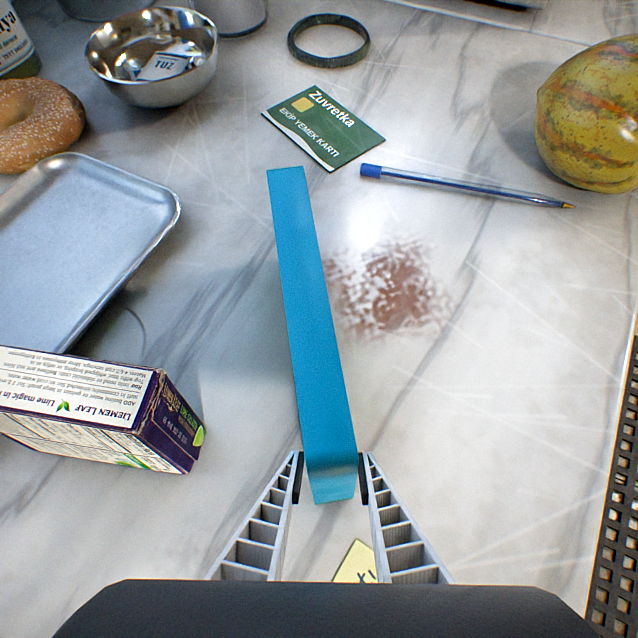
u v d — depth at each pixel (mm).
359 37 430
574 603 211
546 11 444
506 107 378
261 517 141
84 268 303
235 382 266
